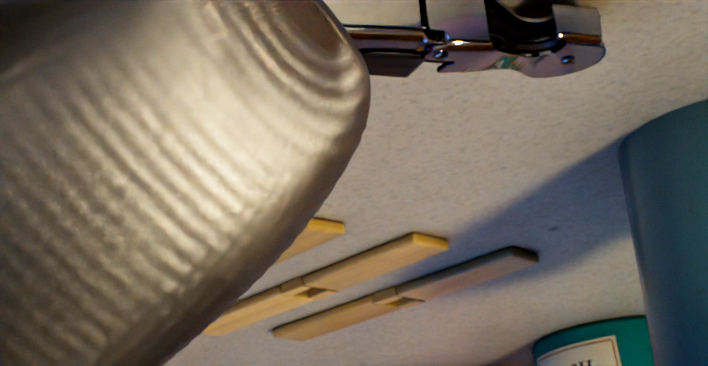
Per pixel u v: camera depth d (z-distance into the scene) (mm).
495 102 343
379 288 491
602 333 579
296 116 67
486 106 345
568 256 484
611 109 358
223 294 70
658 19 310
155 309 68
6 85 64
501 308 542
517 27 289
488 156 378
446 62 282
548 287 521
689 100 359
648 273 367
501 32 282
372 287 488
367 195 396
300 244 417
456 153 373
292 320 517
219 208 67
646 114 364
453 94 335
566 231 455
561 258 485
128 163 65
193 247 67
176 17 64
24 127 64
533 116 355
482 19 277
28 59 64
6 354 68
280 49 66
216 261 68
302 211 69
